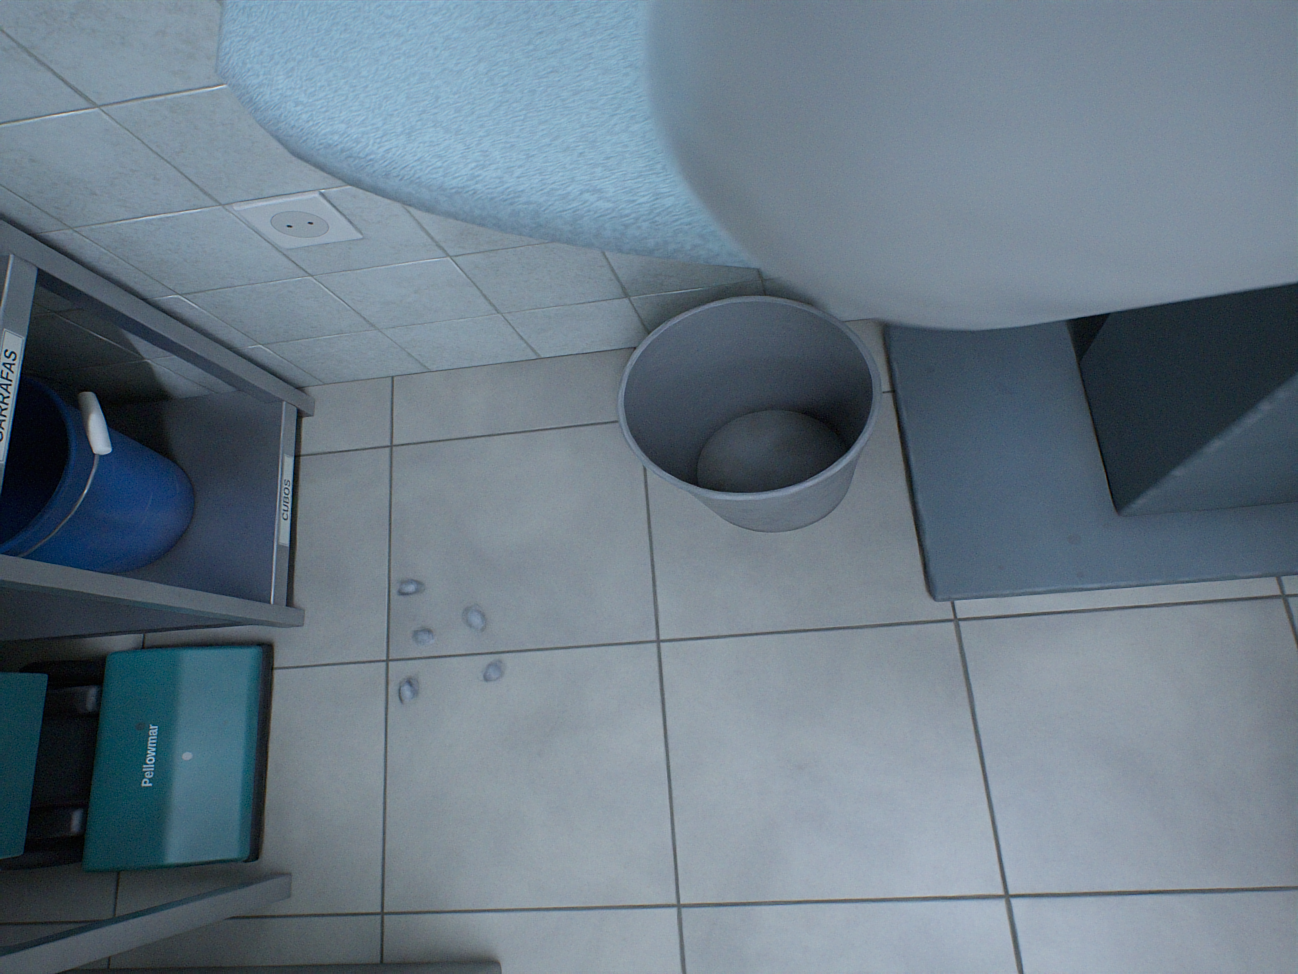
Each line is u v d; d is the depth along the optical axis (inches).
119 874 45.92
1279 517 39.74
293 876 44.31
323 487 50.75
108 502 42.11
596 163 11.33
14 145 30.84
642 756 43.21
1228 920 37.11
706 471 46.94
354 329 46.01
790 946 39.61
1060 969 37.60
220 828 43.39
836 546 44.73
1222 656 40.20
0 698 38.63
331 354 48.81
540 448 49.19
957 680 41.81
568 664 45.22
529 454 49.19
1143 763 39.43
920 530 43.09
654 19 2.78
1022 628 42.02
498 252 39.43
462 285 42.14
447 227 37.27
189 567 47.52
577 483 48.17
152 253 37.97
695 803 42.13
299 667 47.72
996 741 40.72
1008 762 40.37
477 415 50.48
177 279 40.17
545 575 46.88
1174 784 38.97
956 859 39.54
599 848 42.25
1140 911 37.75
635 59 11.72
